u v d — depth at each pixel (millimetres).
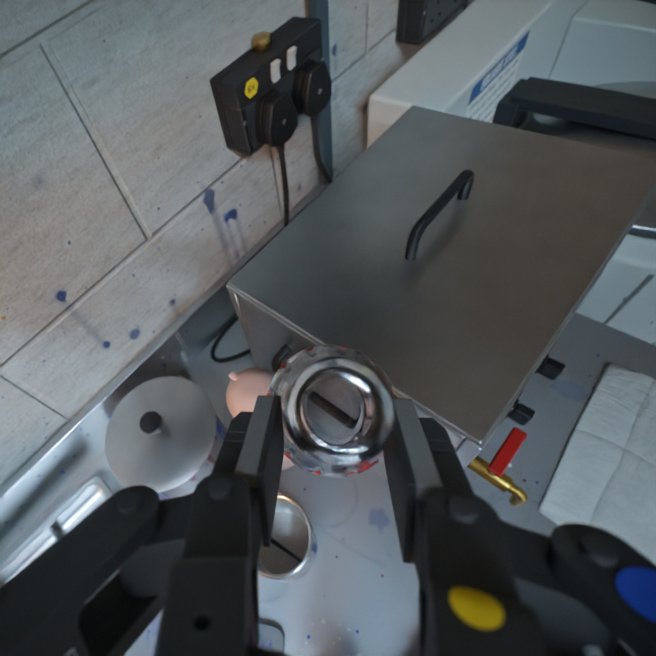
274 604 453
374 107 606
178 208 505
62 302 453
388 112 596
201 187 514
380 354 321
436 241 368
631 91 645
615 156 372
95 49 348
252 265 404
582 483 446
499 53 582
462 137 433
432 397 294
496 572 63
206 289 627
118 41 358
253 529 87
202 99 450
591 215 344
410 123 466
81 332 494
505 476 373
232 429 115
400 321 333
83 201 411
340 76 597
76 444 555
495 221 364
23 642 61
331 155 645
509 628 51
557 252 333
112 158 410
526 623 51
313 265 386
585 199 355
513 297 321
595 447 459
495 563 64
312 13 477
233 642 53
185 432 468
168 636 55
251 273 398
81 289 463
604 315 635
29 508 552
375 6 575
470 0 753
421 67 607
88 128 378
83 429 549
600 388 493
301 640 431
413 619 419
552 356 528
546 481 456
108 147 401
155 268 528
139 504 83
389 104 585
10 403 472
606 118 592
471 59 588
